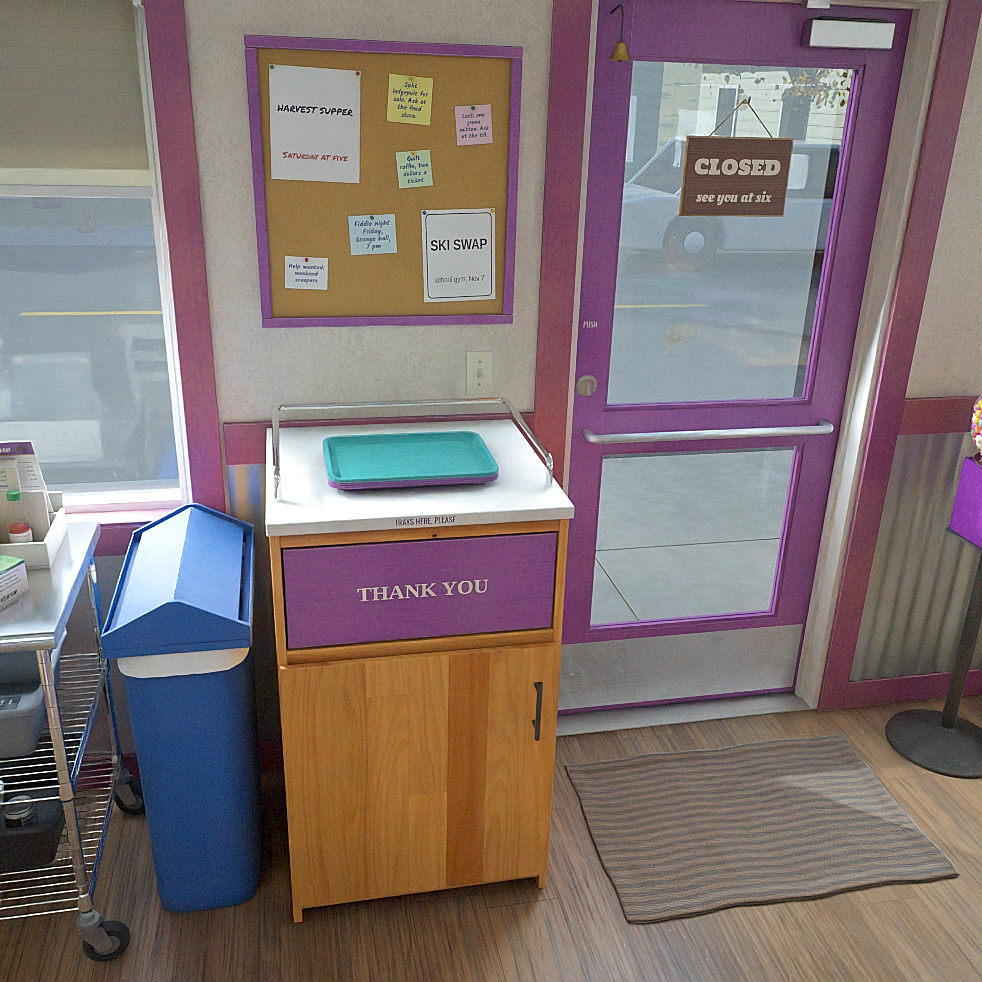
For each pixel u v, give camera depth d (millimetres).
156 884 2426
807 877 2507
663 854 2567
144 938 2273
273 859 2516
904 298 2692
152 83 2112
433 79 2231
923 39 2491
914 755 2976
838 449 2949
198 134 2185
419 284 2401
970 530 2760
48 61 2089
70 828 2051
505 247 2408
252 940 2276
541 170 2372
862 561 3006
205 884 2320
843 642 3112
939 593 3136
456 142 2293
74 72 2106
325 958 2235
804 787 2837
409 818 2257
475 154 2312
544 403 2586
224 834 2273
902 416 2837
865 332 2797
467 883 2369
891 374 2775
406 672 2106
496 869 2372
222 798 2231
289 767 2135
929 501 2981
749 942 2315
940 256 2687
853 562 3000
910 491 2956
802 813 2733
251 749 2276
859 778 2882
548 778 2299
